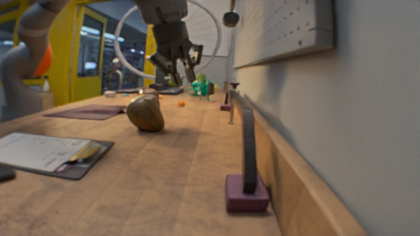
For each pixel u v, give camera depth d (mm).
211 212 210
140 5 418
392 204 77
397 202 74
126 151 366
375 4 92
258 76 507
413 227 55
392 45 87
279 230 177
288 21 229
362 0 105
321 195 130
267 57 326
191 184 270
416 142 71
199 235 171
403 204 69
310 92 212
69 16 2218
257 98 504
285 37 245
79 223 165
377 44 101
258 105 486
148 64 2335
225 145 430
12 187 193
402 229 61
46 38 671
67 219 166
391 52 89
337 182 140
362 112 122
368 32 108
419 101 71
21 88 706
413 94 75
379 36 98
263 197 207
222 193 251
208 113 752
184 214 204
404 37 76
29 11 529
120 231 165
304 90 229
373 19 99
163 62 1278
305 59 225
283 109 303
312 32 156
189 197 238
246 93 691
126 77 14353
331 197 126
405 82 81
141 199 225
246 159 231
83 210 187
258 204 206
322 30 150
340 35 146
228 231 178
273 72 369
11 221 135
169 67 524
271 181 239
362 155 116
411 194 66
